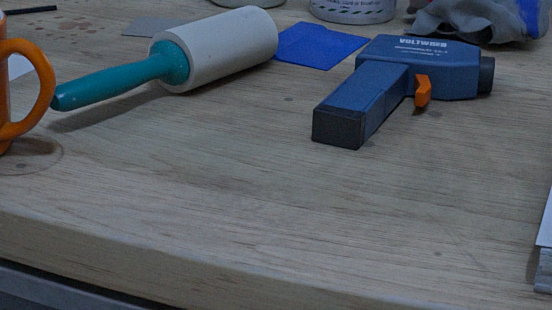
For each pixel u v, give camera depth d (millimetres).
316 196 561
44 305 579
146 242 499
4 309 594
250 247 500
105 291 529
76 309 532
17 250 531
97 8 923
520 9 838
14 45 562
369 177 589
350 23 902
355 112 628
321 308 471
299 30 862
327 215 539
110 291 529
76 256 516
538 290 461
